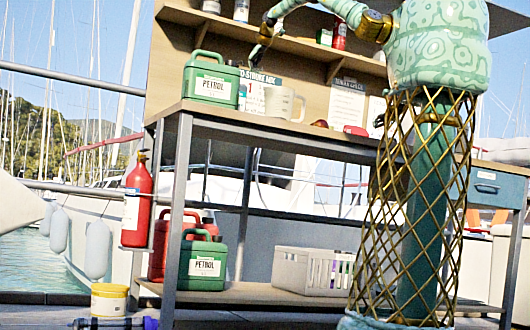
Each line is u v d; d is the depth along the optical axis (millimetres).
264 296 2296
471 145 1682
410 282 1694
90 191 2510
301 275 2459
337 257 2494
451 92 1656
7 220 1833
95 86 2488
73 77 2439
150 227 2180
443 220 1707
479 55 1624
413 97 1662
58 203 8758
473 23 1605
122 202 5119
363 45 2919
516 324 3415
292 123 2141
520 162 9764
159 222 2345
